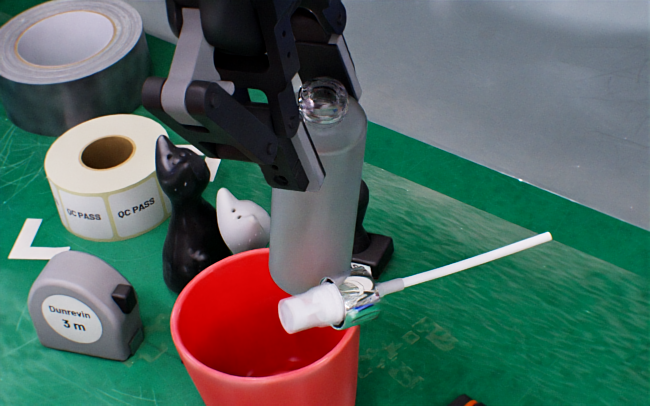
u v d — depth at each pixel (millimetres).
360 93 599
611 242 974
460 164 1056
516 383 889
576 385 881
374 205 1033
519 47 1161
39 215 1073
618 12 1181
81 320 928
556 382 885
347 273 629
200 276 855
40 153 1131
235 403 805
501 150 1064
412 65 1160
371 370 912
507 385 888
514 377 893
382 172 1060
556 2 1203
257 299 879
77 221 1036
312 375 789
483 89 1124
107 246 1036
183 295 844
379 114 1116
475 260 659
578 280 950
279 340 897
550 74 1128
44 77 1119
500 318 933
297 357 903
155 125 1063
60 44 1204
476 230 1000
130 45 1138
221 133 502
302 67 591
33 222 1066
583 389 878
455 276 968
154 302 985
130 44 1139
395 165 1065
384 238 978
